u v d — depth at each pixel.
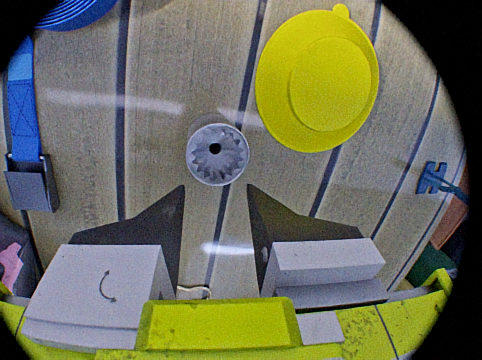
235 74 0.156
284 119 0.166
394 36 0.150
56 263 0.067
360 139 0.190
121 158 0.175
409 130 0.191
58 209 0.188
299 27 0.140
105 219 0.198
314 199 0.214
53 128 0.157
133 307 0.057
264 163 0.191
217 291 0.259
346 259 0.069
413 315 0.062
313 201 0.215
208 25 0.139
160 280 0.073
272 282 0.076
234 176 0.142
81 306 0.056
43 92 0.144
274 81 0.153
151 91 0.155
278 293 0.071
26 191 0.162
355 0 0.137
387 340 0.057
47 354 0.053
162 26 0.136
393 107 0.179
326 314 0.056
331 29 0.138
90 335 0.052
